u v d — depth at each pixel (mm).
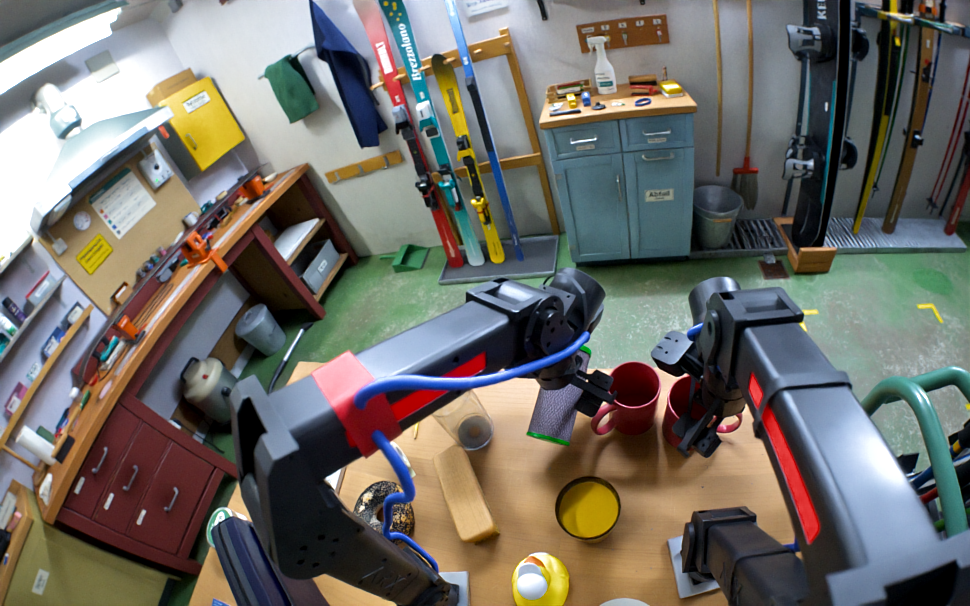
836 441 127
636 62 1397
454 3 1316
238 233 1708
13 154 807
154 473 1203
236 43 1571
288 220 2526
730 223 1567
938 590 61
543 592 372
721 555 247
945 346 906
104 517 924
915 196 1279
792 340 201
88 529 838
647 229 1636
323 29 1405
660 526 444
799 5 937
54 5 555
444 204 2233
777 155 1498
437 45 1524
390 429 229
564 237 2191
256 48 1597
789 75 1188
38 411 980
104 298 1378
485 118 1631
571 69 1500
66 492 773
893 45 748
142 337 1240
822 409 147
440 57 1498
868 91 1054
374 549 262
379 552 268
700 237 1718
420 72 1566
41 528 685
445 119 1830
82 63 1040
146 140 1503
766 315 226
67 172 944
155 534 1129
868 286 1268
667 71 1386
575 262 1961
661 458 511
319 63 1658
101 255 1354
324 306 2480
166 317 1321
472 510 503
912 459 406
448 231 2136
